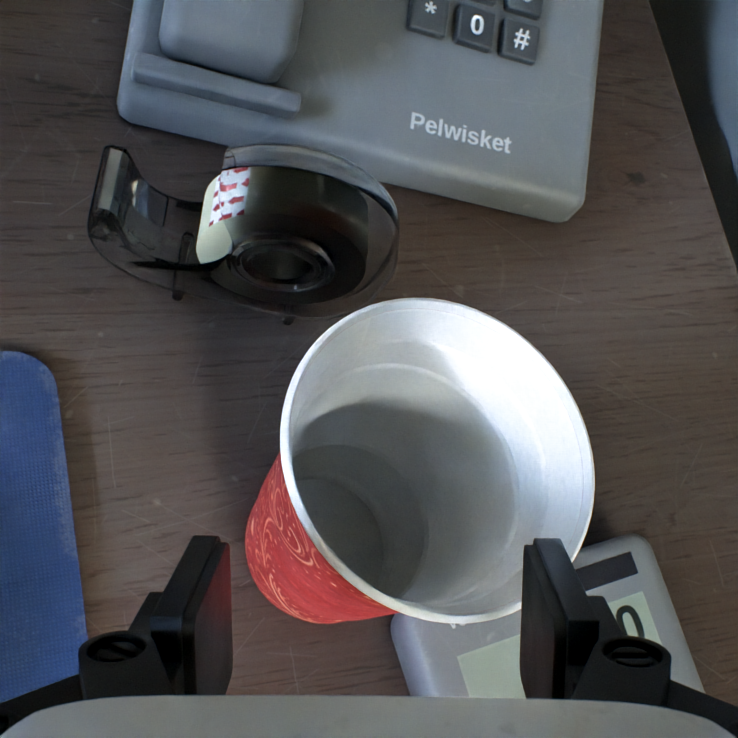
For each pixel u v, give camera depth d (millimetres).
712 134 502
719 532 380
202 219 306
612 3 479
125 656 155
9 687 272
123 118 358
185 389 327
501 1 392
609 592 332
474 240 393
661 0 535
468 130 382
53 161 342
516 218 405
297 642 308
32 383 306
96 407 314
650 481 378
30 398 304
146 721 120
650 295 415
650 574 340
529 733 117
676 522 375
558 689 163
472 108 383
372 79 371
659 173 445
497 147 385
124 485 308
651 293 415
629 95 458
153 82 338
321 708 123
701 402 402
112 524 302
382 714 121
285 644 306
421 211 390
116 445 312
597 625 159
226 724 119
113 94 361
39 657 277
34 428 301
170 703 126
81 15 369
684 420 396
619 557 337
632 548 341
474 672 304
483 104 385
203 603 170
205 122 354
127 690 142
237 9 323
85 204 340
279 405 337
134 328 329
